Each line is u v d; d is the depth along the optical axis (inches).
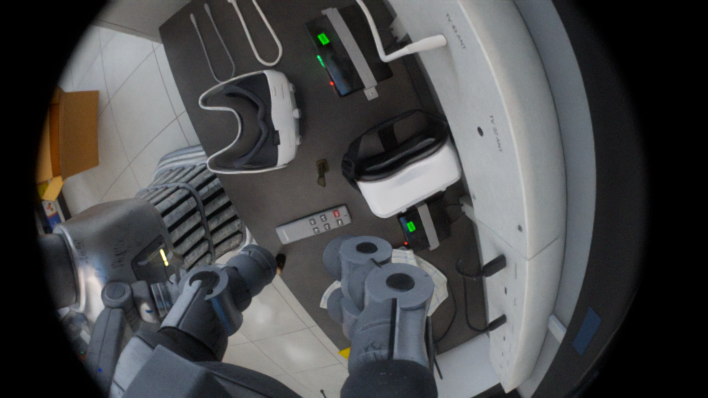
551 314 10.01
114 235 11.19
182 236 22.84
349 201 20.30
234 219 32.96
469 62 6.73
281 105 14.21
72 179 37.12
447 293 24.03
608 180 2.54
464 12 5.19
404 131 18.66
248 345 55.17
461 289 24.19
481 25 5.30
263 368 59.06
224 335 3.17
